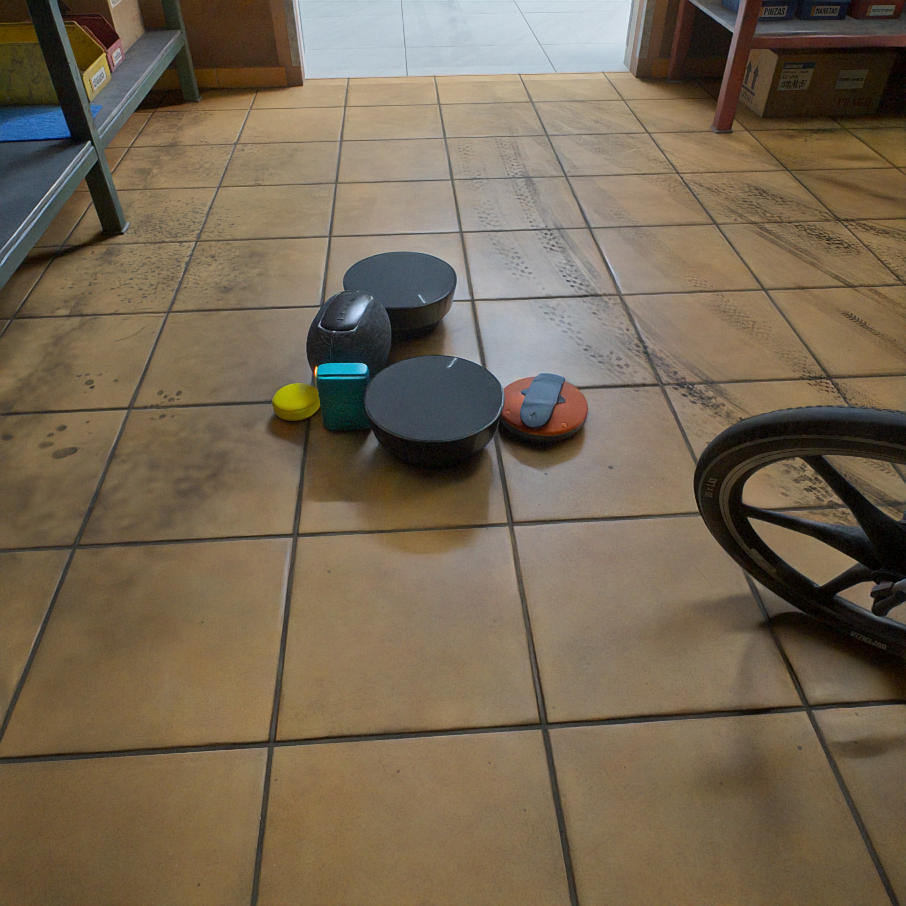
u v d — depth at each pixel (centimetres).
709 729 92.0
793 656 99.6
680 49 277.0
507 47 322.8
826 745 90.5
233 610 105.3
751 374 146.4
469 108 263.5
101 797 86.0
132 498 121.7
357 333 131.3
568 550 113.3
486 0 391.1
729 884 79.1
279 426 135.0
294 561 112.0
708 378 145.4
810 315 162.3
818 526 87.3
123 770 88.3
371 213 200.4
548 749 90.4
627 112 260.2
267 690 96.1
